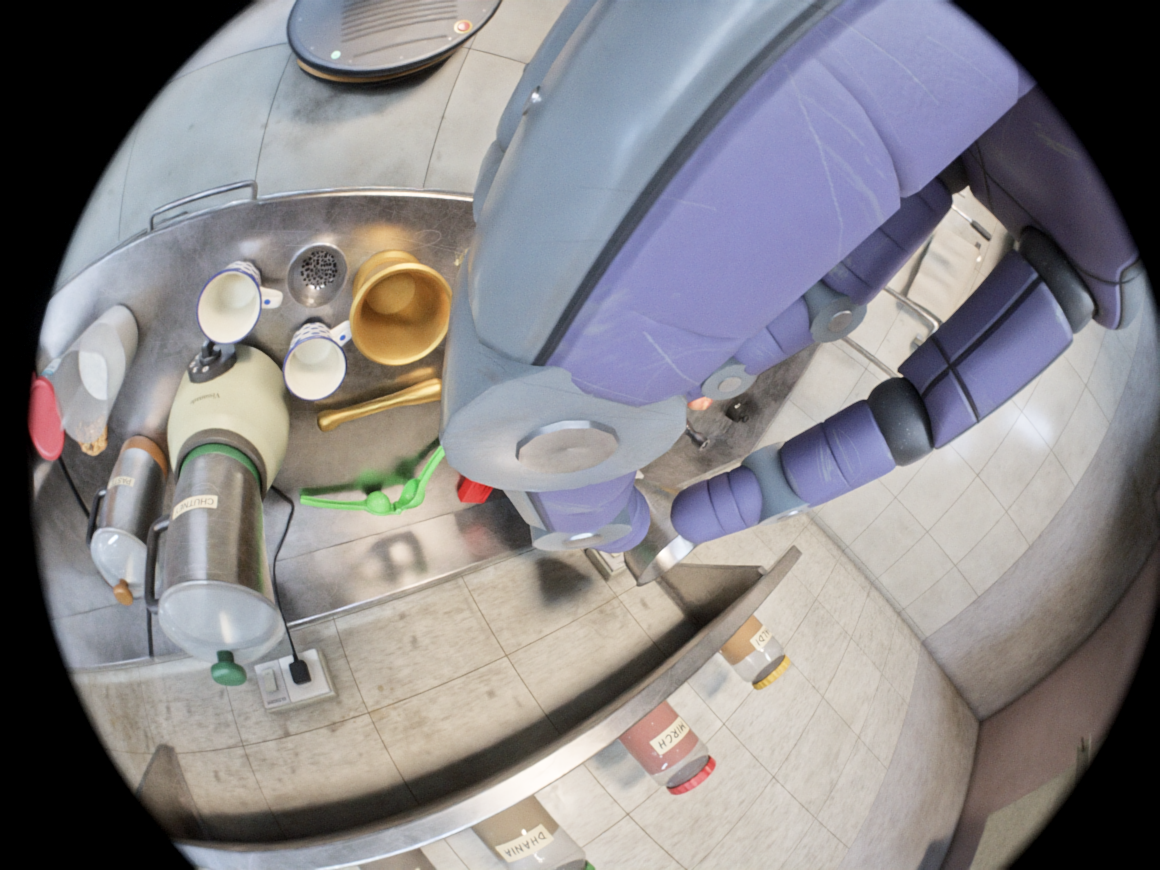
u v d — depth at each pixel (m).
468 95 0.689
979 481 0.784
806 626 0.908
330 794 0.281
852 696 0.736
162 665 0.209
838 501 1.258
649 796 0.472
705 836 0.410
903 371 0.064
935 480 0.930
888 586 1.111
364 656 0.508
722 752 0.571
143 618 0.218
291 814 0.203
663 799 0.471
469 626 0.644
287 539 0.516
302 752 0.312
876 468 0.072
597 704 0.604
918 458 0.067
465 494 0.747
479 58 0.587
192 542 0.144
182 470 0.182
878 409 0.069
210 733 0.207
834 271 0.073
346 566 0.596
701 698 0.668
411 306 0.405
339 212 0.279
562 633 0.704
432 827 0.191
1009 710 0.501
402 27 0.280
